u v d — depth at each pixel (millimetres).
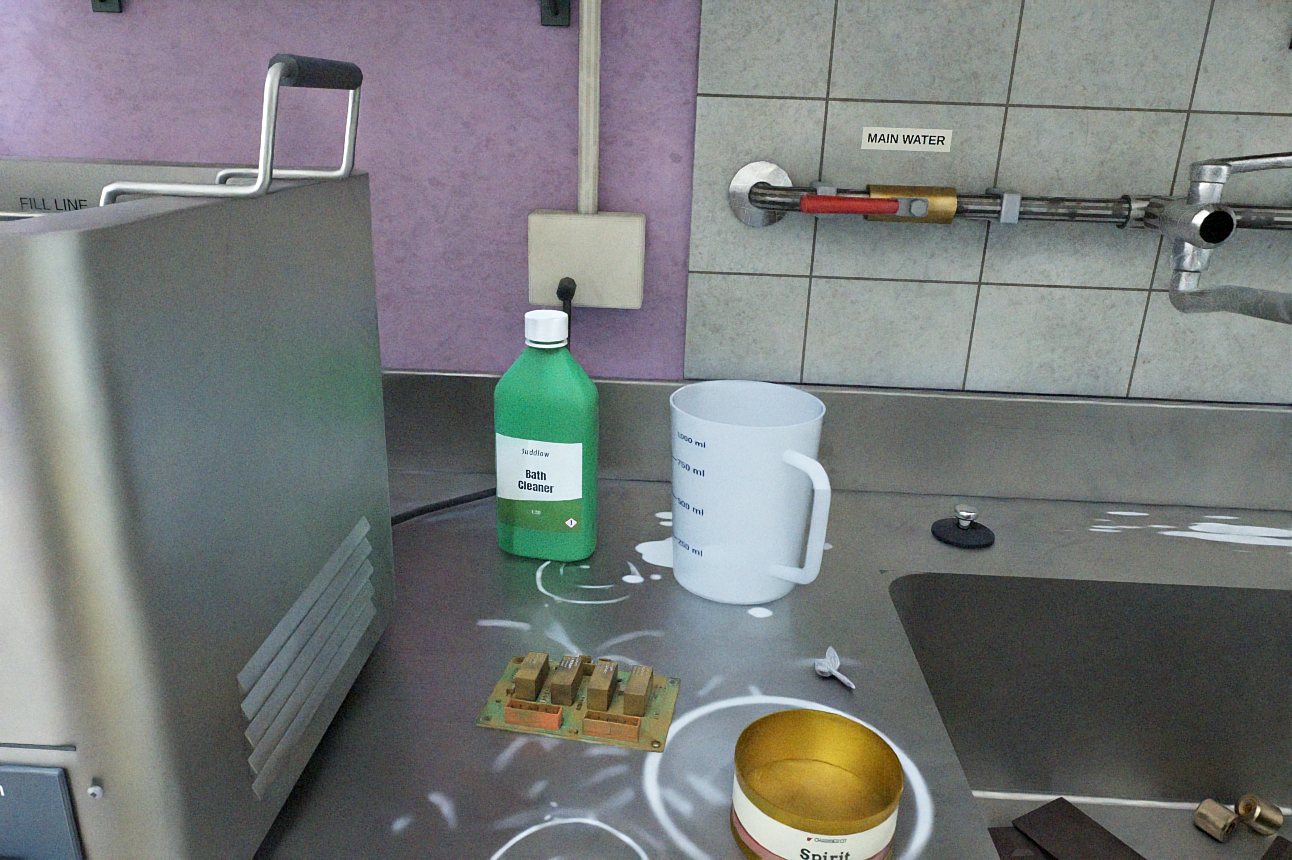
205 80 794
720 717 539
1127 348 827
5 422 270
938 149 777
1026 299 816
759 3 747
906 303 822
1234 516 841
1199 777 772
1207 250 680
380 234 831
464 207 820
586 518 706
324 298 456
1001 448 847
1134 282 807
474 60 778
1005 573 722
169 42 785
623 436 860
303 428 437
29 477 277
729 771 496
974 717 762
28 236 259
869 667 593
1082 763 772
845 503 841
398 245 834
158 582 318
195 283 333
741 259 816
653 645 609
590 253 788
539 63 777
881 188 746
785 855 421
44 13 781
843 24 749
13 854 320
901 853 444
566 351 680
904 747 519
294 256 418
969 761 777
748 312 832
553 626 627
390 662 581
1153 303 813
